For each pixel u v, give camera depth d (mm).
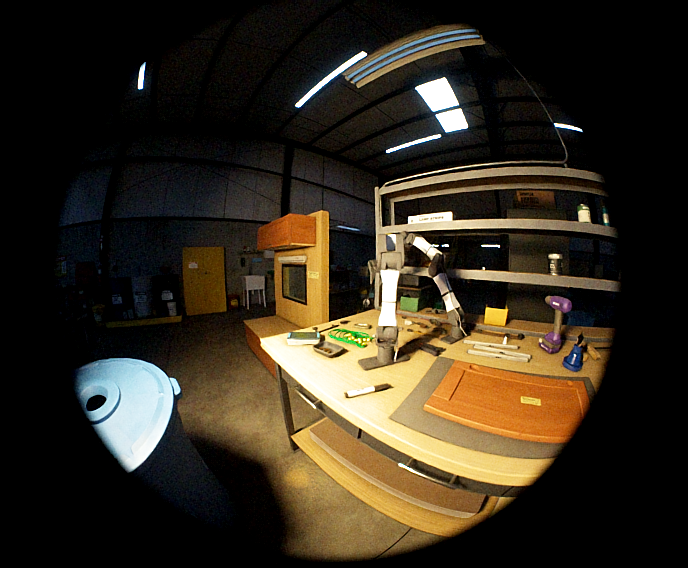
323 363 637
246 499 403
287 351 720
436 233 1258
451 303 794
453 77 2058
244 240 4837
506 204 7991
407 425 315
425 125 4498
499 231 900
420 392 430
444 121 4108
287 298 2534
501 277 766
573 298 3466
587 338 284
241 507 334
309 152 6202
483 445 189
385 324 624
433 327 959
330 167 6975
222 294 4088
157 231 3106
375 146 6381
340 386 498
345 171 7552
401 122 4583
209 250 3794
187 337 2400
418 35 395
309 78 2691
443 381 436
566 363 259
